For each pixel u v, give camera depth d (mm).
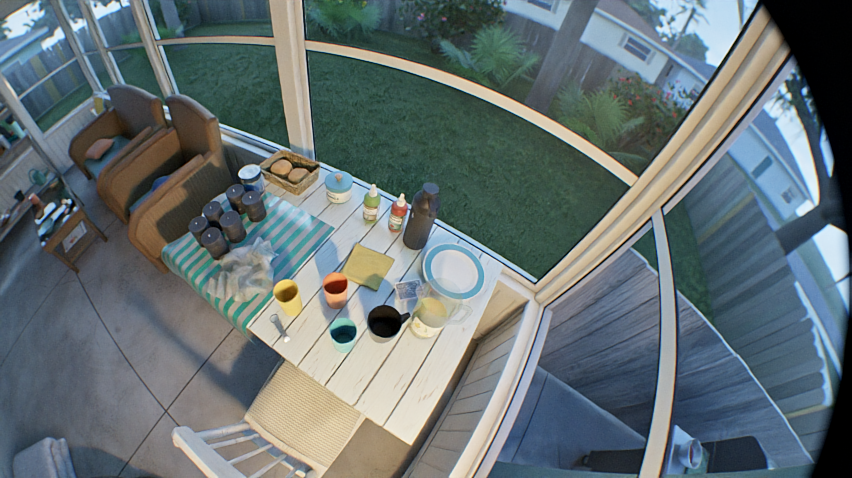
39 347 1440
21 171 1933
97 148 1843
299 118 1081
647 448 238
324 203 1095
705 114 250
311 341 837
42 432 1143
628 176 509
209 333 1592
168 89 1469
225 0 5999
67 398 1297
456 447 934
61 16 1279
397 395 765
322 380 783
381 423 728
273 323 860
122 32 5153
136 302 1670
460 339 844
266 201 1099
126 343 1527
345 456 1301
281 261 965
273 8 677
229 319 902
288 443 883
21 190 2041
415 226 885
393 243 1010
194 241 1004
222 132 1562
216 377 1470
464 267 945
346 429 929
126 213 1684
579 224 2093
